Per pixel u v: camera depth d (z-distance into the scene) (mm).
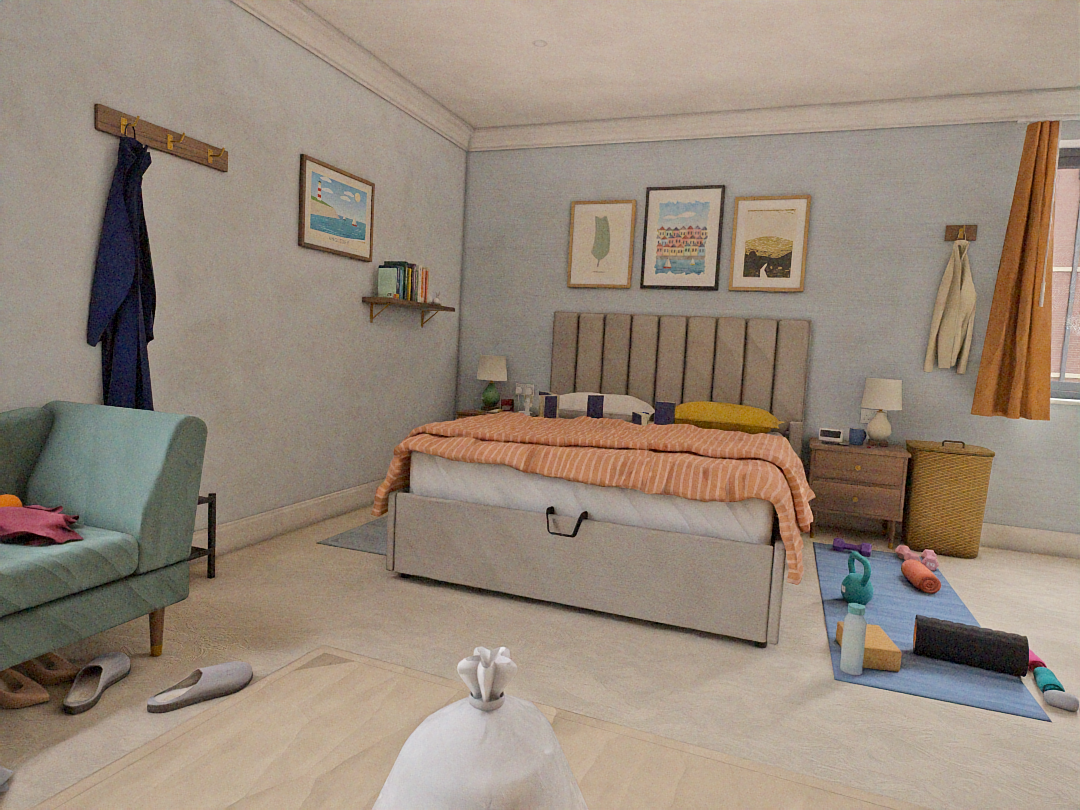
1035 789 1697
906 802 1611
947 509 3758
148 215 2680
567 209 4841
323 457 3805
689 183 4532
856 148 4169
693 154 4513
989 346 3851
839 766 1750
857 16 3061
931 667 2346
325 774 1595
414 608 2636
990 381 3848
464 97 4331
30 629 1714
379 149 4069
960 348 3988
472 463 2813
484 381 5147
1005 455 3983
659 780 1640
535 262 4949
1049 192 3681
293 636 2334
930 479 3775
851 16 3064
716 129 4427
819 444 3966
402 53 3718
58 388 2405
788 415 4265
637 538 2527
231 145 3034
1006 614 2918
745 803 1572
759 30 3241
